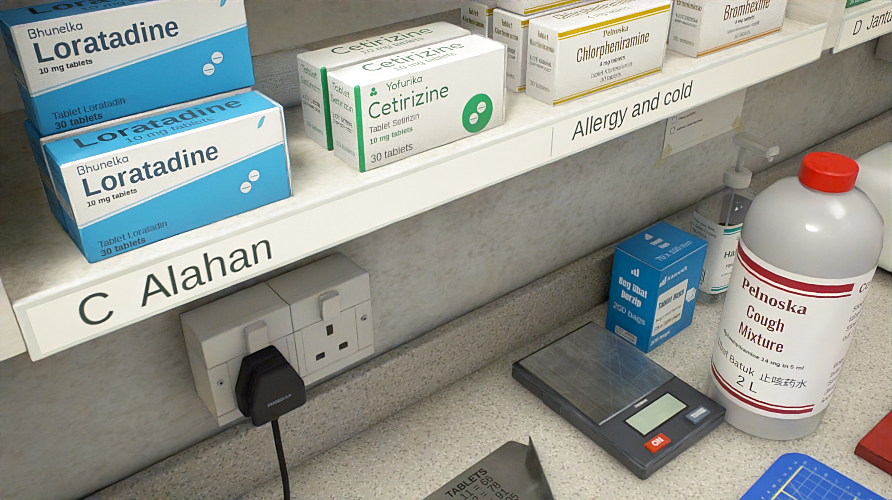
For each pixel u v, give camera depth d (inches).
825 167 26.15
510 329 34.10
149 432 25.57
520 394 32.70
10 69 18.29
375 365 30.08
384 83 15.27
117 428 24.74
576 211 34.57
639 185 36.70
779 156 43.92
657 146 36.24
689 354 34.73
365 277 25.94
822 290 26.50
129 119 13.79
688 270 33.98
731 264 36.53
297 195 15.15
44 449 23.48
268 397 24.00
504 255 32.82
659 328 34.52
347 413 29.97
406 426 31.23
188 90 14.21
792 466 29.26
